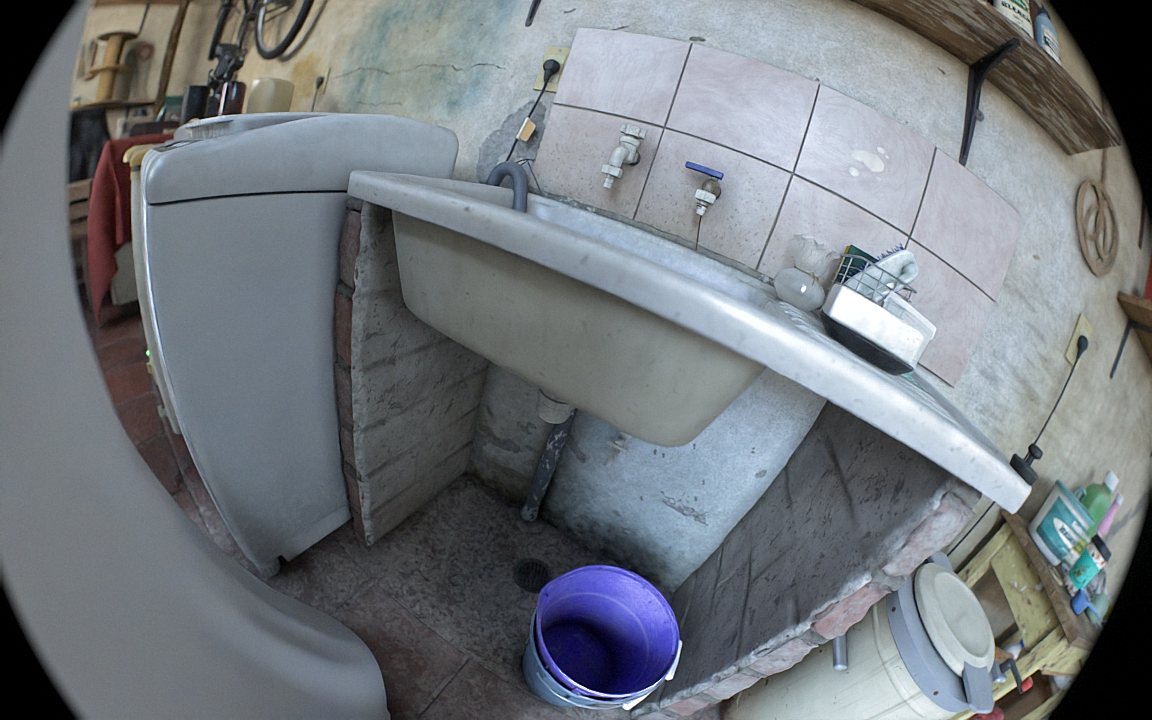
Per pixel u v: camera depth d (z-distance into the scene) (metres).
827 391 0.227
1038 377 0.337
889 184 0.446
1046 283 0.289
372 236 0.474
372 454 0.687
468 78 0.760
